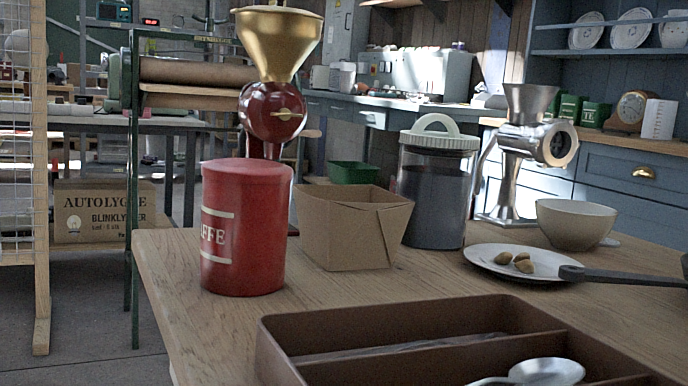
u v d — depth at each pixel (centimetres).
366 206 69.1
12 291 254.5
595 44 291.2
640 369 41.7
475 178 108.2
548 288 70.7
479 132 375.8
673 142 218.6
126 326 229.6
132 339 211.8
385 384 41.4
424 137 80.0
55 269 285.0
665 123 225.8
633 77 271.8
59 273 280.2
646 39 265.6
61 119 241.9
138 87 207.4
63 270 284.5
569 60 306.2
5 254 210.0
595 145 238.8
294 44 76.7
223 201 58.3
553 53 286.7
